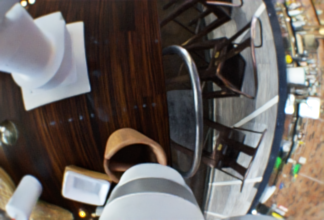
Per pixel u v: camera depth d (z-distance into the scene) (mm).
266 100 931
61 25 143
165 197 63
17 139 181
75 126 258
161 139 369
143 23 287
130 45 285
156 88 336
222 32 1181
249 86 1078
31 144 204
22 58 79
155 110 346
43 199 219
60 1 171
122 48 278
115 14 249
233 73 749
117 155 302
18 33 53
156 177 85
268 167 775
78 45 222
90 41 240
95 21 232
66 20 197
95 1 216
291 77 603
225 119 1464
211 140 1518
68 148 255
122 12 256
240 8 853
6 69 67
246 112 1170
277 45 561
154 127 352
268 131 949
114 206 57
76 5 196
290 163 2362
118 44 272
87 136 275
